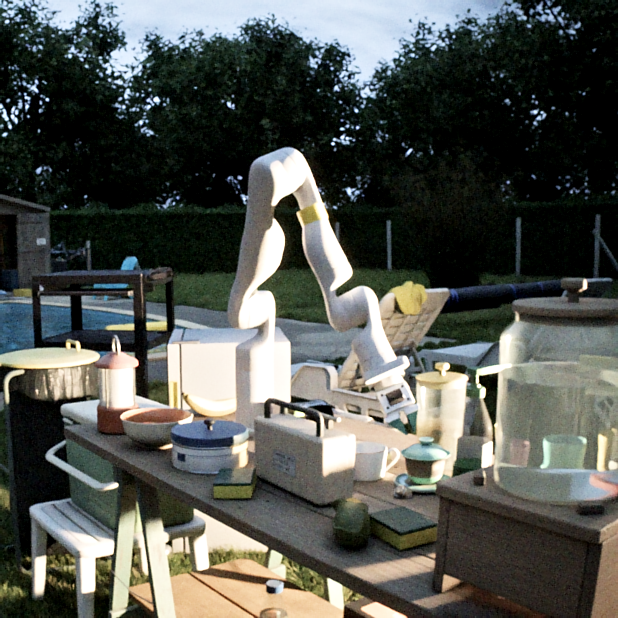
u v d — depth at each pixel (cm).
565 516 77.4
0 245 2089.8
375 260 2618.2
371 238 2633.1
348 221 2726.6
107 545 219.7
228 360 286.5
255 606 187.1
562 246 1948.7
